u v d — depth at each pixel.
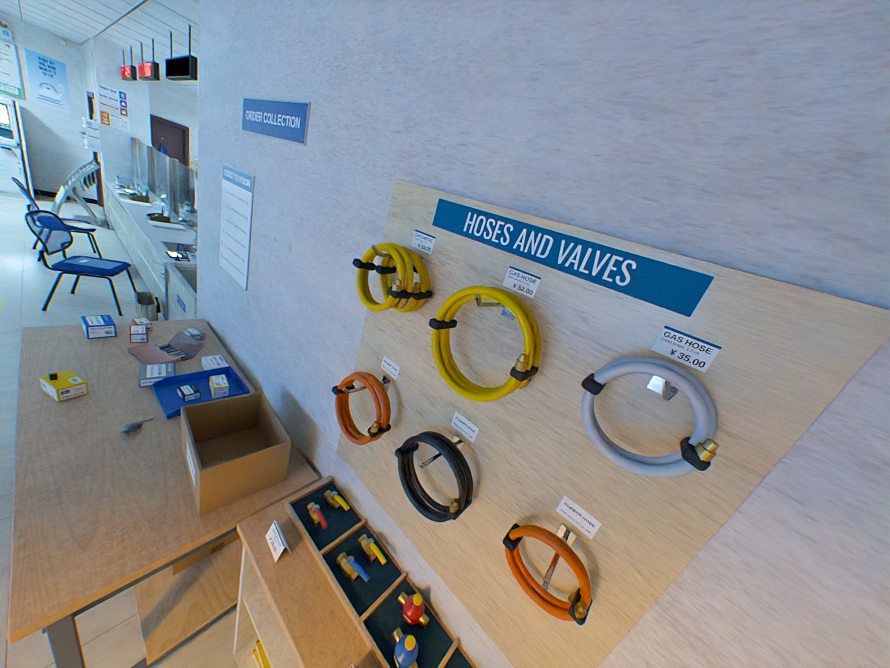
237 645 1.130
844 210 0.356
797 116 0.371
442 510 0.709
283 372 1.357
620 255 0.484
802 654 0.412
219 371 1.538
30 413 1.078
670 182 0.453
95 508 0.883
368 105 0.847
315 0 0.953
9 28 4.700
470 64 0.639
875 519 0.363
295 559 0.854
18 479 0.890
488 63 0.614
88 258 2.962
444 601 0.815
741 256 0.413
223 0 1.383
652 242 0.473
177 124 6.643
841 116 0.351
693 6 0.419
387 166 0.823
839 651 0.391
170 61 2.864
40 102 5.163
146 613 1.104
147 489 0.971
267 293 1.384
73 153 5.640
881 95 0.333
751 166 0.399
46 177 5.533
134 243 3.724
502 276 0.617
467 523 0.738
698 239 0.439
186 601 1.164
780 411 0.390
